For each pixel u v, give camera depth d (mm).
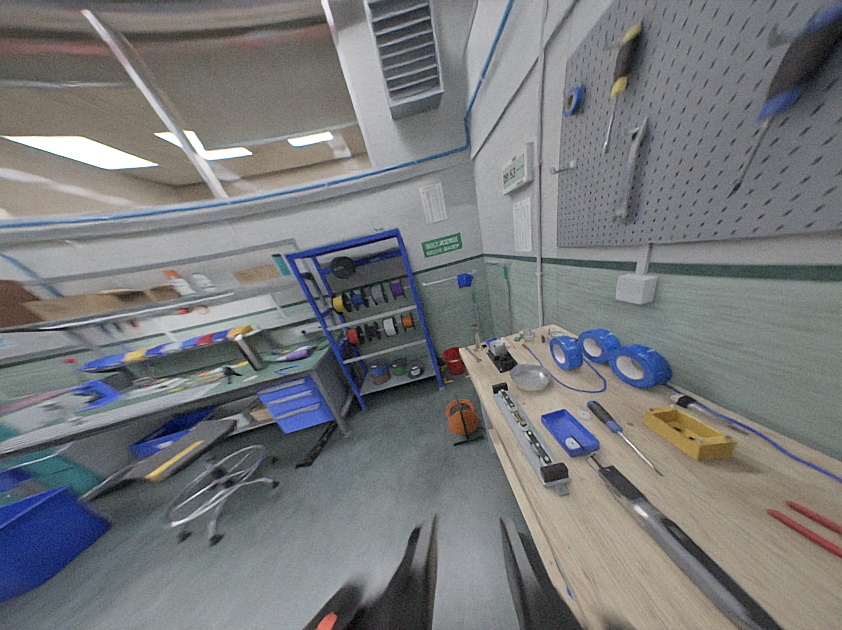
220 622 1173
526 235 1324
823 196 443
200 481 1972
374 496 1426
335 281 2150
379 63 1511
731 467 519
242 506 1641
